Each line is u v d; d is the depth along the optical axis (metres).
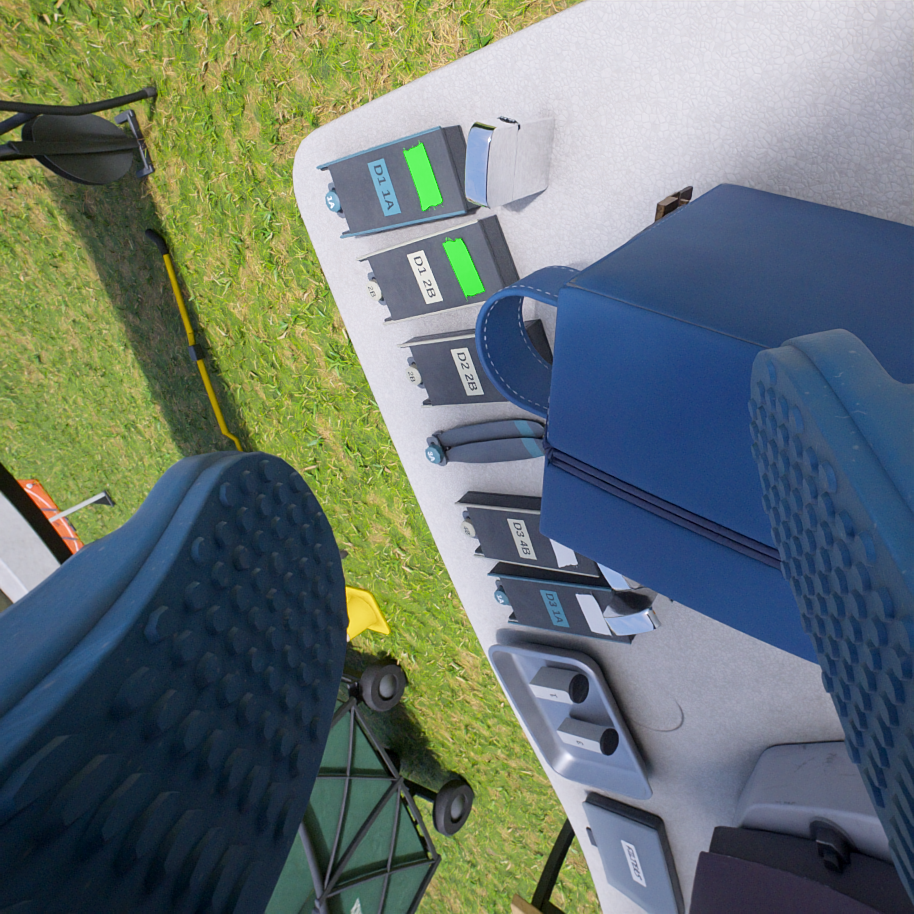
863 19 0.235
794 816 0.357
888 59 0.236
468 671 2.044
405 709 2.446
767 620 0.170
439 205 0.348
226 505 0.068
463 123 0.341
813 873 0.340
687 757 0.460
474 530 0.446
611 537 0.187
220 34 1.496
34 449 3.674
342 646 0.086
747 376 0.146
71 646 0.051
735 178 0.282
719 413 0.153
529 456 0.409
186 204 1.825
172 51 1.617
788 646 0.171
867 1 0.232
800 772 0.373
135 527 0.061
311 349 1.774
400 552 1.927
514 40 0.309
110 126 1.781
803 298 0.162
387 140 0.372
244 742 0.062
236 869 0.061
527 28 0.305
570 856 2.279
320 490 2.051
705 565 0.173
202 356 2.066
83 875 0.051
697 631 0.400
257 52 1.452
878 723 0.051
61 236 2.399
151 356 2.377
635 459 0.171
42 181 2.275
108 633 0.051
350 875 2.028
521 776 2.201
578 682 0.455
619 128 0.300
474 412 0.424
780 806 0.361
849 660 0.058
